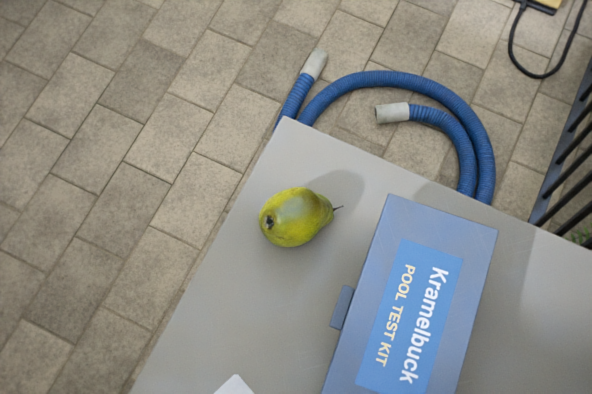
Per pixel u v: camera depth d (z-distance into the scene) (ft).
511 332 2.320
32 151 5.846
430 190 2.507
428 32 6.310
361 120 5.974
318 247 2.425
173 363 2.275
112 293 5.403
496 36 6.298
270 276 2.385
